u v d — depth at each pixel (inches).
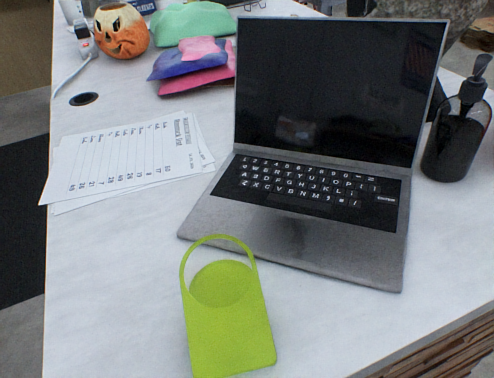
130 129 28.52
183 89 31.40
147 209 21.45
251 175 22.17
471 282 15.87
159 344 15.10
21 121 107.74
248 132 23.66
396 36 18.55
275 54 21.19
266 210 19.79
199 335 14.03
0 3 98.29
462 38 120.43
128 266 18.37
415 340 14.25
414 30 18.16
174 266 18.09
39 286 61.26
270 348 13.84
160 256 18.66
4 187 83.46
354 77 20.01
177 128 27.96
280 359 14.17
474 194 19.84
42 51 109.26
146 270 18.07
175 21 41.26
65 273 18.41
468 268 16.41
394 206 19.09
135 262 18.52
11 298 59.87
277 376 13.71
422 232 18.21
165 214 20.98
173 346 14.98
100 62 40.44
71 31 49.71
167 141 26.71
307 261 16.98
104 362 14.75
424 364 26.55
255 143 23.75
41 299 59.38
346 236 17.89
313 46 20.24
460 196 19.83
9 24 101.95
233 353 13.77
